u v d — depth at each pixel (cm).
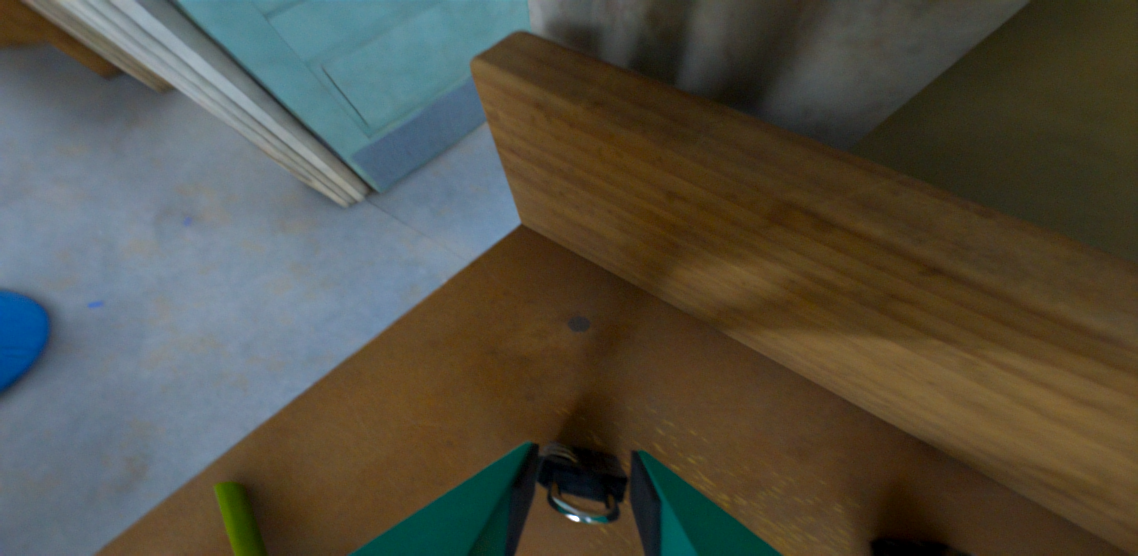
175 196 128.3
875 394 10.4
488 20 102.1
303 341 105.1
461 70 108.8
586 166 8.3
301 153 96.2
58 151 139.8
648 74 8.4
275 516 11.8
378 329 105.3
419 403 12.9
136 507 90.7
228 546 11.6
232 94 76.3
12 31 129.8
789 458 11.7
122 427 98.5
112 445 96.8
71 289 115.9
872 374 9.4
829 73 6.2
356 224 119.7
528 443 10.2
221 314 109.8
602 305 14.0
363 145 104.0
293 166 99.4
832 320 8.2
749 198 6.3
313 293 110.9
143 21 60.4
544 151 8.8
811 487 11.3
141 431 97.8
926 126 7.4
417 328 14.0
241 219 122.9
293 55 76.1
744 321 11.1
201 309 110.8
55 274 118.4
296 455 12.5
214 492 12.2
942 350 6.9
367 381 13.3
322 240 118.0
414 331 14.0
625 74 7.0
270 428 12.9
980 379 7.1
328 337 105.2
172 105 146.4
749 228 7.0
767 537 10.9
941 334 6.5
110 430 98.3
